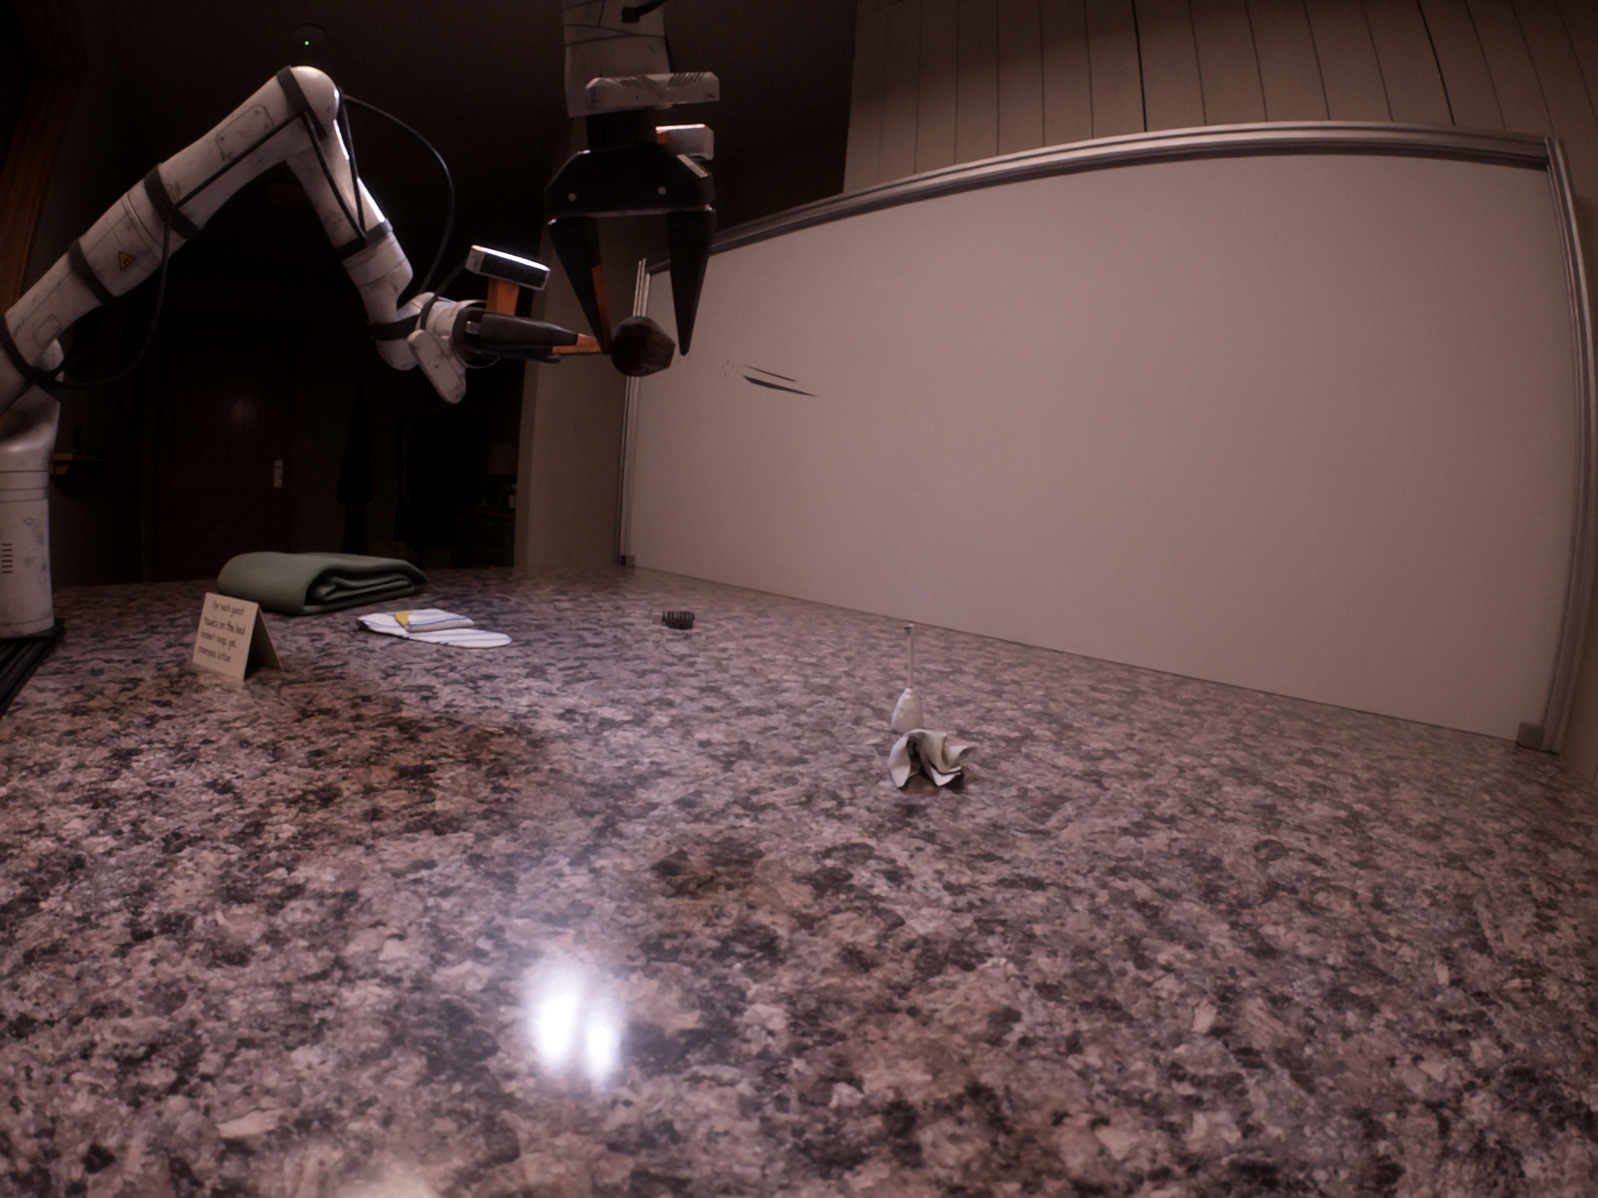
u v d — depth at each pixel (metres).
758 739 0.506
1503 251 0.476
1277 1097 0.156
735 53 1.593
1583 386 0.417
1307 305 0.673
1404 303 0.586
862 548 1.174
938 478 1.065
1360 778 0.448
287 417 3.715
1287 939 0.248
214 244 2.543
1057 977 0.238
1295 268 0.675
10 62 0.510
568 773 0.406
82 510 1.633
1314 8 0.610
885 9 1.167
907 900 0.297
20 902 0.138
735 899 0.289
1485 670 0.553
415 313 0.676
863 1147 0.156
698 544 1.466
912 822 0.382
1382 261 0.595
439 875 0.270
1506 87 0.433
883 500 1.139
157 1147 0.086
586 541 2.208
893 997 0.227
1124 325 0.844
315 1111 0.128
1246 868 0.320
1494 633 0.545
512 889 0.271
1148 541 0.850
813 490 1.240
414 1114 0.140
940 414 1.054
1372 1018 0.182
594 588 1.207
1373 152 0.568
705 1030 0.202
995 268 0.966
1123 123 0.879
